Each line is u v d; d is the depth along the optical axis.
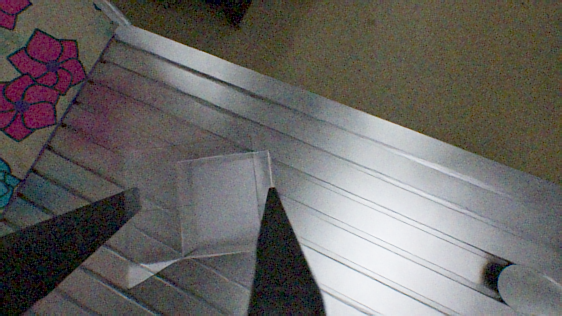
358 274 0.366
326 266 0.372
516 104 1.224
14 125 0.399
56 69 0.423
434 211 0.374
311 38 1.403
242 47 1.432
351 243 0.375
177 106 0.449
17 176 0.433
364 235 0.387
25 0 0.352
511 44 1.289
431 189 0.381
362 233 0.388
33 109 0.415
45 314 0.395
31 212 0.433
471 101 1.247
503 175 0.375
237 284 0.379
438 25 1.349
